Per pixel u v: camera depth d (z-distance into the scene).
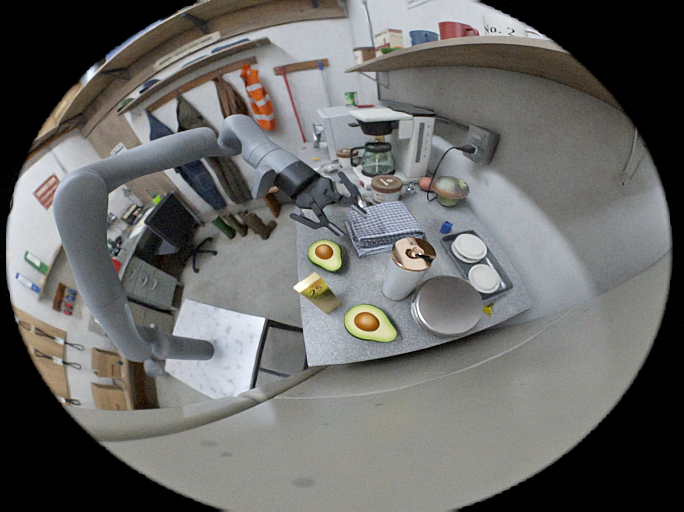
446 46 0.098
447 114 0.436
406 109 0.411
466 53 0.105
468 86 0.266
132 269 0.949
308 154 0.944
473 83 0.241
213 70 0.587
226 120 0.235
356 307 0.350
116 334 0.165
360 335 0.315
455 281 0.327
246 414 0.099
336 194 0.307
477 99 0.277
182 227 1.300
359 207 0.322
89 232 0.098
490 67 0.142
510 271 0.380
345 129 0.666
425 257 0.248
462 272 0.377
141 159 0.150
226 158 1.387
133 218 1.287
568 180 0.169
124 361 0.663
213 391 0.383
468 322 0.273
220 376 0.421
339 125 0.644
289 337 1.180
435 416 0.070
